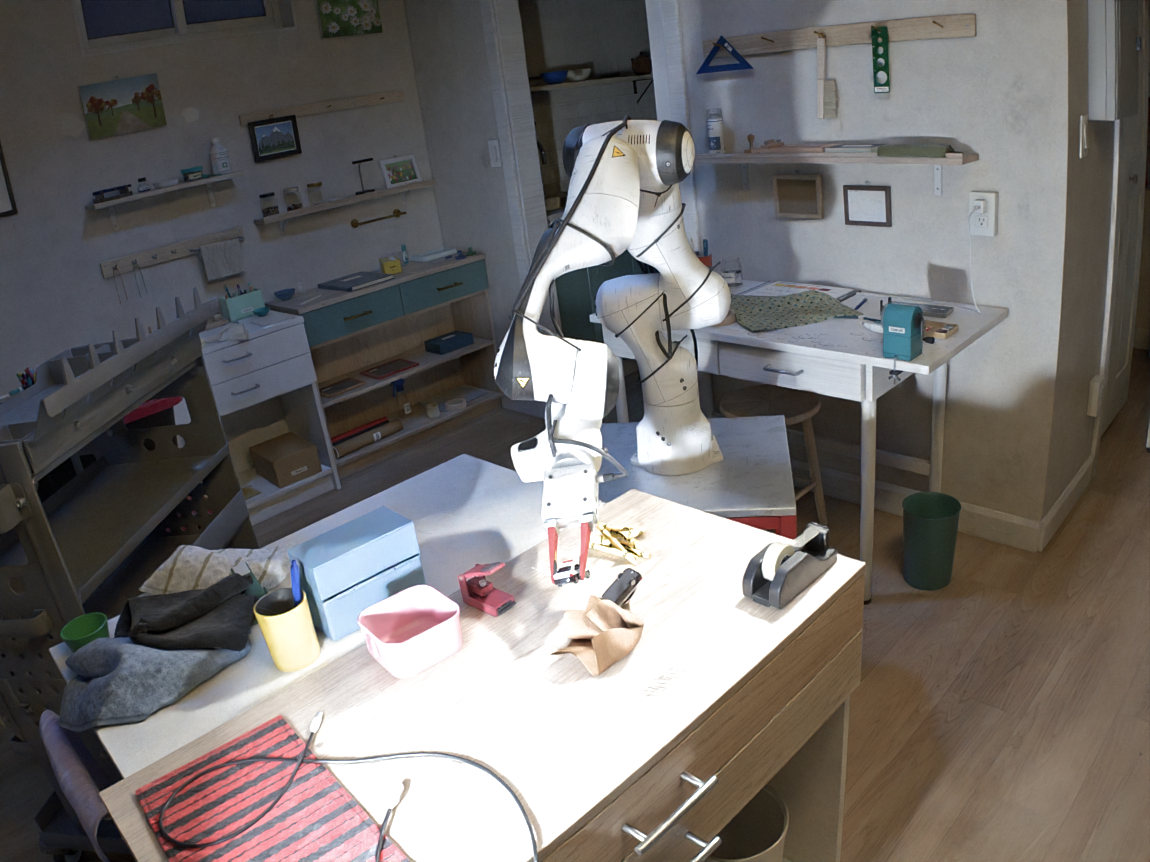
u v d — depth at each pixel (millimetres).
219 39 3061
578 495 1170
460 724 949
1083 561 2329
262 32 3176
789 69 2444
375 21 3492
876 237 2452
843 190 2450
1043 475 2327
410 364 3724
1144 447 2916
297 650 1097
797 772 1382
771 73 2492
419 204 3880
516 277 3718
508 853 769
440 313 4067
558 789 840
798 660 1064
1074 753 1681
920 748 1783
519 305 1214
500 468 1644
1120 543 2380
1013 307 2225
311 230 3527
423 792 855
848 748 1819
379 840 787
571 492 1177
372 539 1173
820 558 1134
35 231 2747
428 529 1445
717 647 1024
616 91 4610
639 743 888
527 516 1447
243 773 896
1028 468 2354
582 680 998
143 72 2889
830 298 2428
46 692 1458
